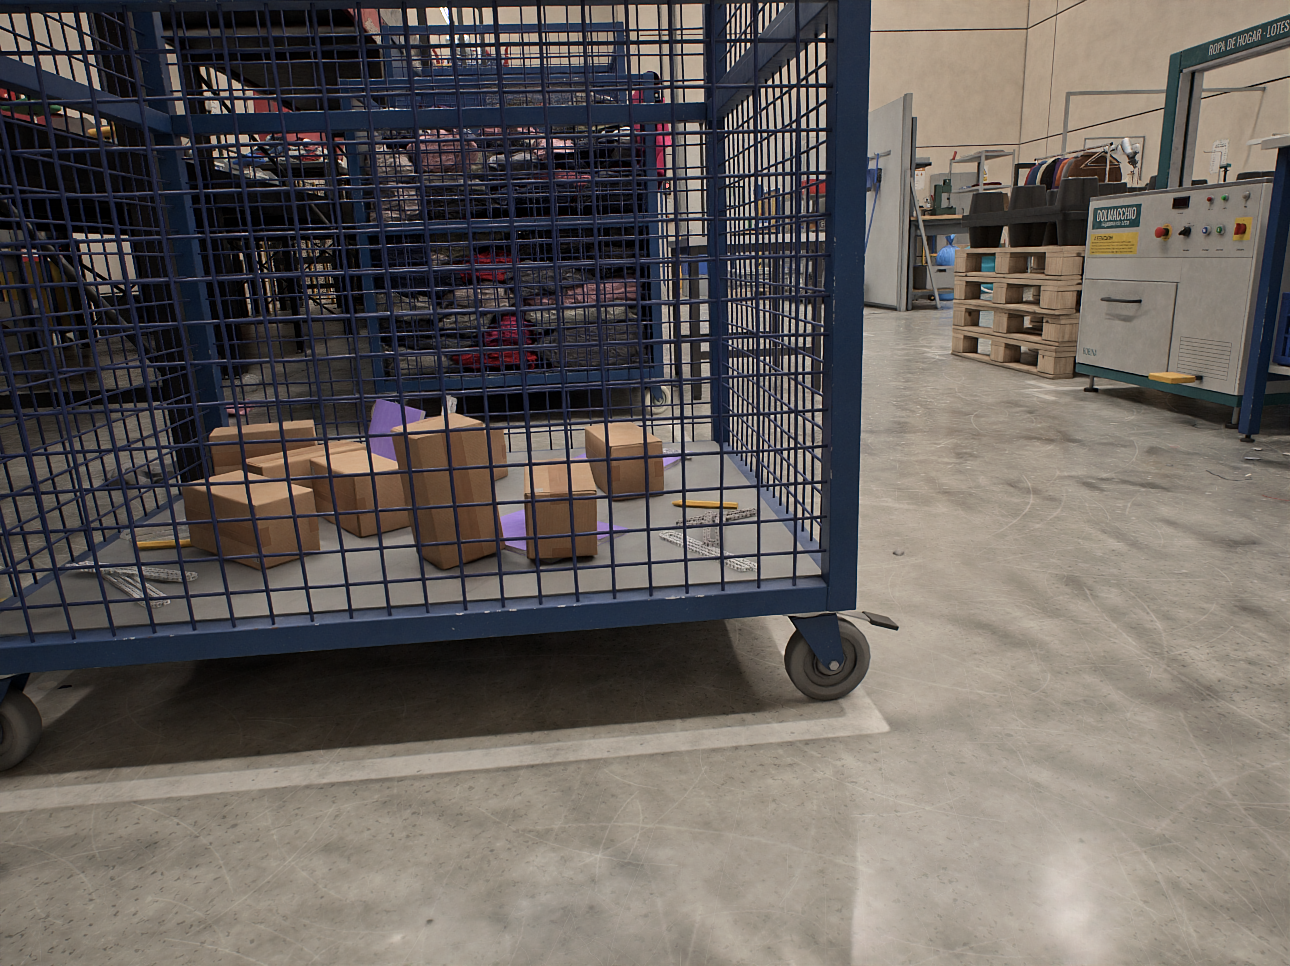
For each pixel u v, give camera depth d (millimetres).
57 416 1365
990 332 4594
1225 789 1016
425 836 989
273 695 1330
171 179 1789
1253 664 1306
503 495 1648
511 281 3305
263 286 12730
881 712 1213
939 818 985
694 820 998
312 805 1054
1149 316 3197
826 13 1052
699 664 1376
